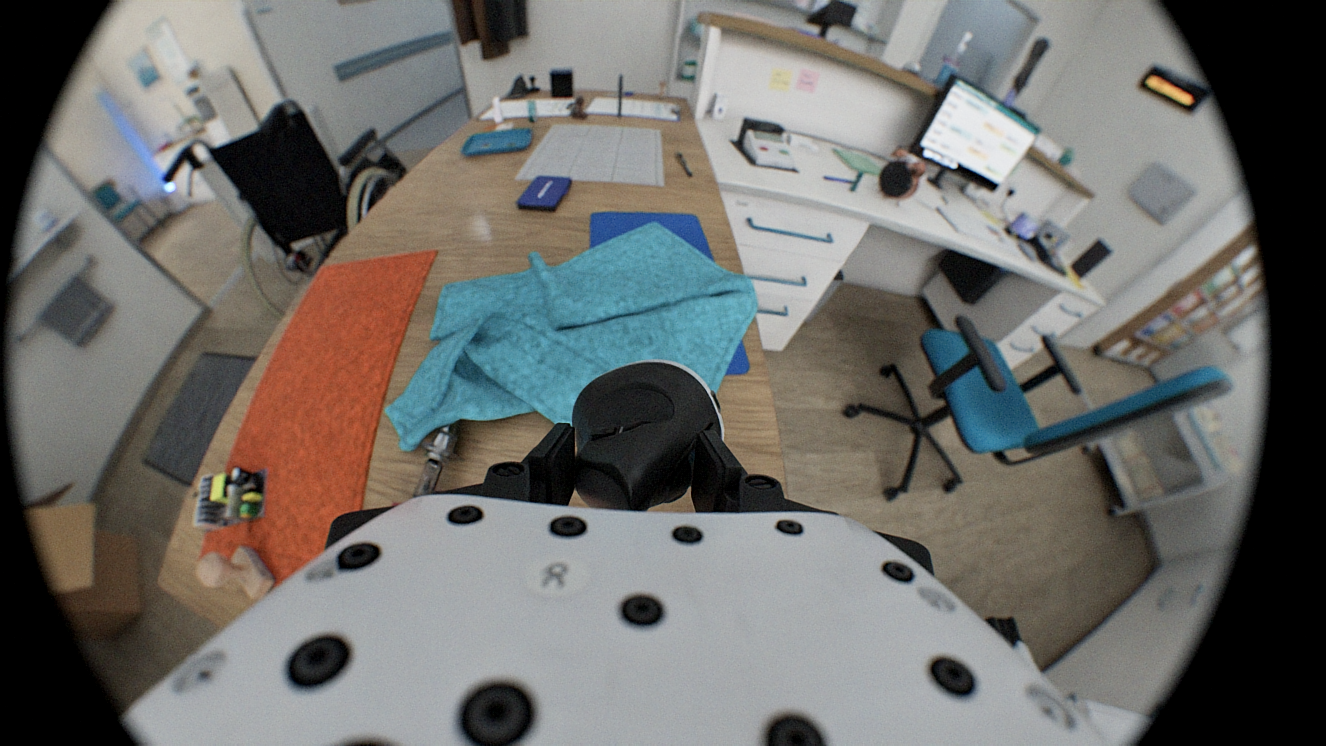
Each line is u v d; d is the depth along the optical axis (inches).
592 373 13.10
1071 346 66.78
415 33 94.95
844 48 25.83
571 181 23.55
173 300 37.28
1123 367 66.46
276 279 54.36
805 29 61.63
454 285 16.15
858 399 48.14
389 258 17.33
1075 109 44.59
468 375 13.09
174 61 39.10
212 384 37.61
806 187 27.32
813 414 46.08
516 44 69.31
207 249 61.17
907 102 32.60
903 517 37.05
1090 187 46.88
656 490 4.33
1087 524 33.27
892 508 37.86
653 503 4.37
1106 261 45.78
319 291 15.48
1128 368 66.89
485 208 20.91
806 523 2.03
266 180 27.17
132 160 51.65
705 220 21.57
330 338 13.68
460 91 144.23
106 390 23.17
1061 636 22.78
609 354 13.67
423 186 22.89
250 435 10.14
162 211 73.09
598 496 4.34
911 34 55.15
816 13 27.39
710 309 15.20
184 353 40.22
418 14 91.55
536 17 63.42
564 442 4.32
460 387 11.74
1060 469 40.84
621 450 4.59
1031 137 25.16
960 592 30.08
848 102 34.88
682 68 75.62
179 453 29.34
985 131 27.13
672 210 21.94
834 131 38.95
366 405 11.94
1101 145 40.22
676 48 65.03
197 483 8.34
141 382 30.65
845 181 29.68
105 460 21.72
